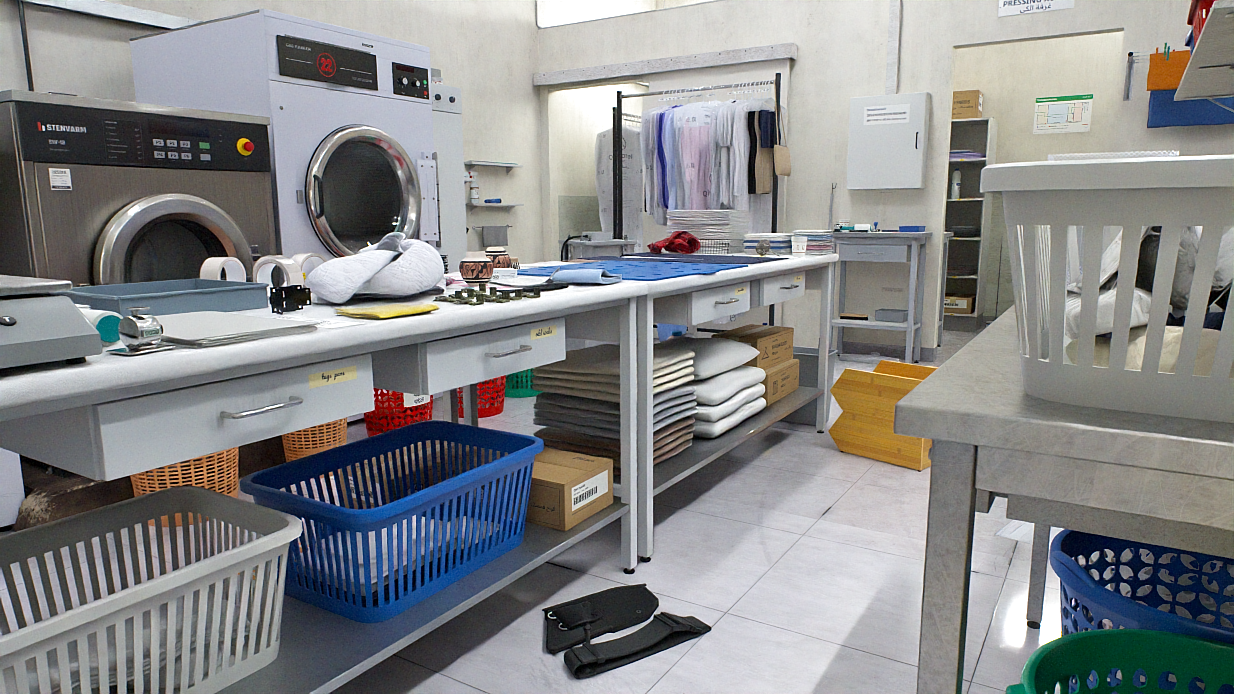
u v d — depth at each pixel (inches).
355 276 66.07
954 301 272.99
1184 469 22.73
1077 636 40.43
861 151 215.22
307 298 64.12
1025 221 25.98
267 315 60.87
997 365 33.25
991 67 271.36
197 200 117.81
